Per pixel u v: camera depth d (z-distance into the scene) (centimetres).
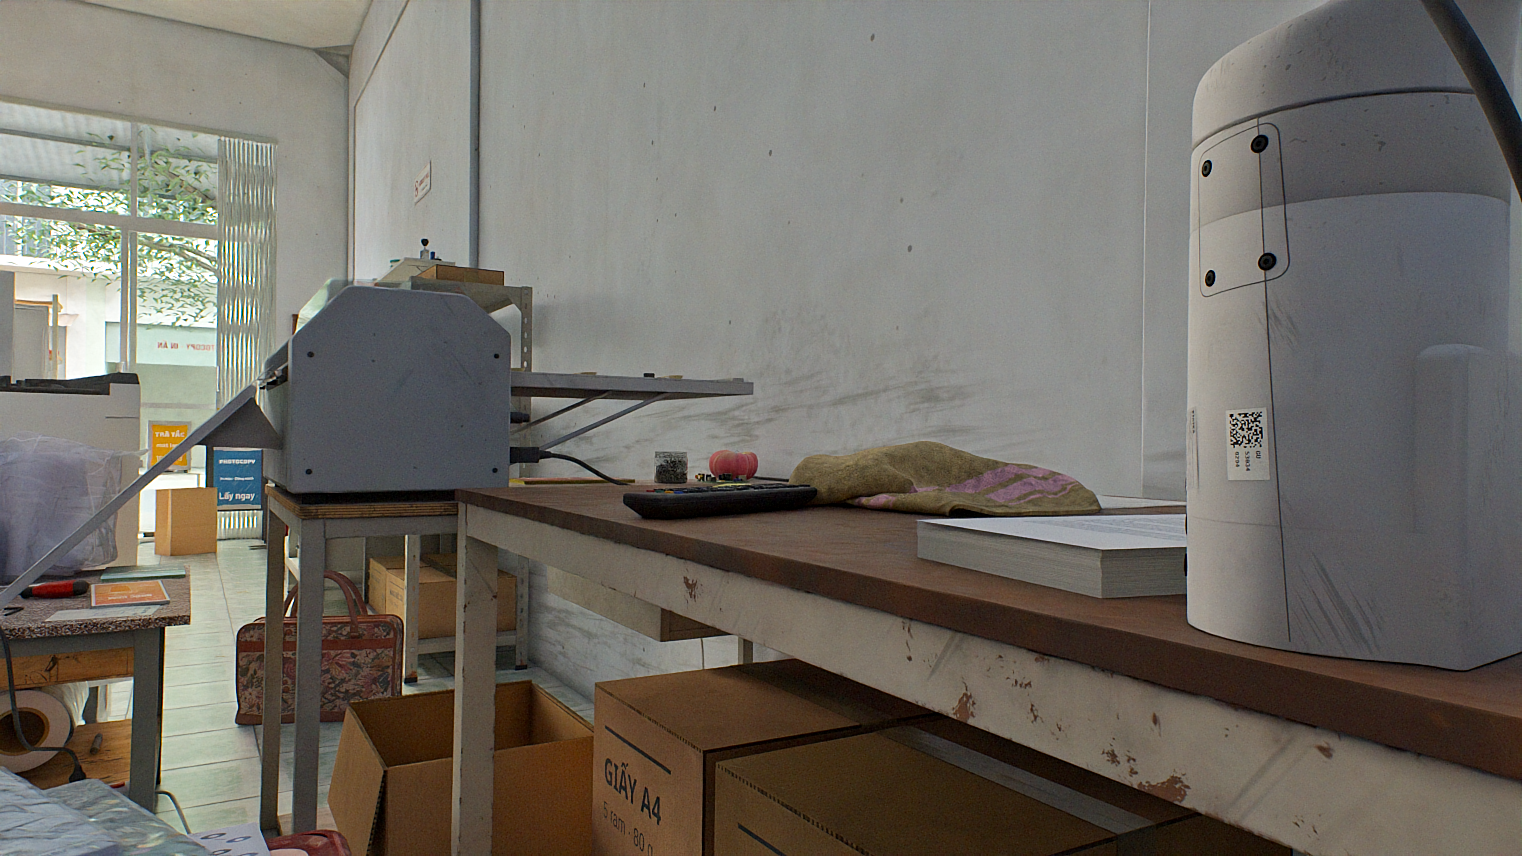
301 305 766.3
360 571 450.2
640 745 113.2
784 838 85.4
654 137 263.8
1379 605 30.1
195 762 244.1
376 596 382.9
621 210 283.7
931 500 85.7
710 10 235.8
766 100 212.0
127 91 712.4
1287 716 29.2
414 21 553.4
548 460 339.1
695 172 241.8
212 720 279.3
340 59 781.2
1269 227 31.9
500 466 129.3
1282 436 31.5
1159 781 33.5
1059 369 139.1
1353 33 30.6
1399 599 30.0
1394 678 28.1
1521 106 92.4
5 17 679.8
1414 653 29.9
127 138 796.1
